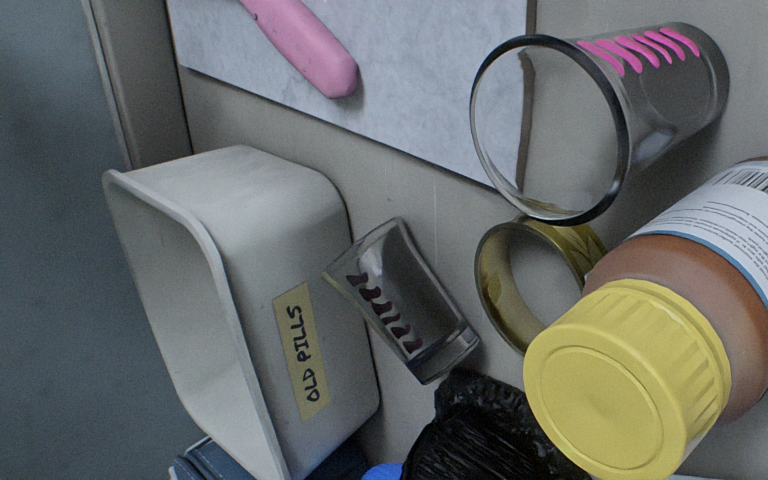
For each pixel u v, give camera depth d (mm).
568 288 297
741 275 156
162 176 346
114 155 423
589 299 157
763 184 190
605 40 171
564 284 297
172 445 564
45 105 371
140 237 382
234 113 401
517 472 338
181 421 564
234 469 458
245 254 313
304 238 344
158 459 556
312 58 291
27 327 414
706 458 295
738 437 278
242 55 354
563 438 162
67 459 476
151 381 521
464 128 279
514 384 351
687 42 194
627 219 261
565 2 232
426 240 340
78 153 400
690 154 232
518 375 346
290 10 290
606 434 151
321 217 351
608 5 223
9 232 382
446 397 376
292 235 336
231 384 469
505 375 352
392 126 305
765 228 172
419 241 344
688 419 140
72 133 392
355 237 378
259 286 327
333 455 488
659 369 136
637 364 136
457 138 284
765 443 271
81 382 465
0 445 426
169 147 442
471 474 314
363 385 423
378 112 307
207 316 440
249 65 354
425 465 306
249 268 318
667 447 142
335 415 407
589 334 140
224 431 438
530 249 299
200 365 449
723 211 174
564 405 155
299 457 387
